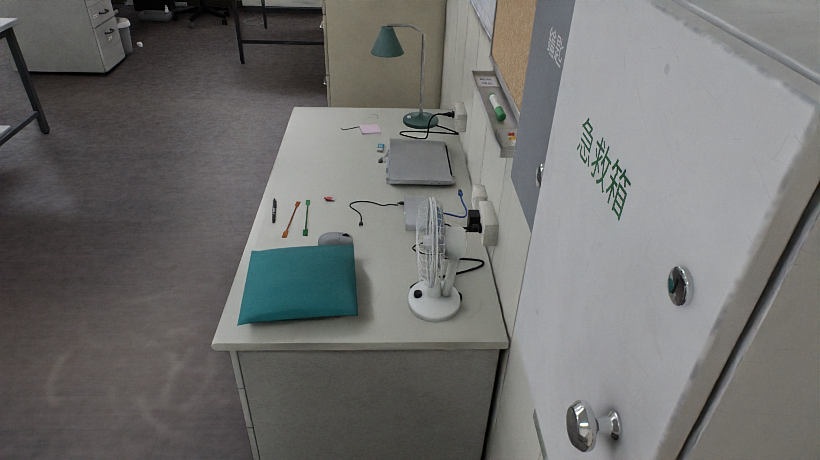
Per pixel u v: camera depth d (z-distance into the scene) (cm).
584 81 45.1
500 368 145.7
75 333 231.3
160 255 275.3
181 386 211.0
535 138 78.7
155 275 262.9
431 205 126.7
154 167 346.6
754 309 27.3
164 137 380.7
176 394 207.9
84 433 193.4
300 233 167.2
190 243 284.1
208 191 325.5
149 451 188.6
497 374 149.5
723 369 29.7
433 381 143.9
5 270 262.5
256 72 489.2
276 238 164.8
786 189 22.7
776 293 25.8
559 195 51.5
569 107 48.8
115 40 482.6
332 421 151.8
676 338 30.7
